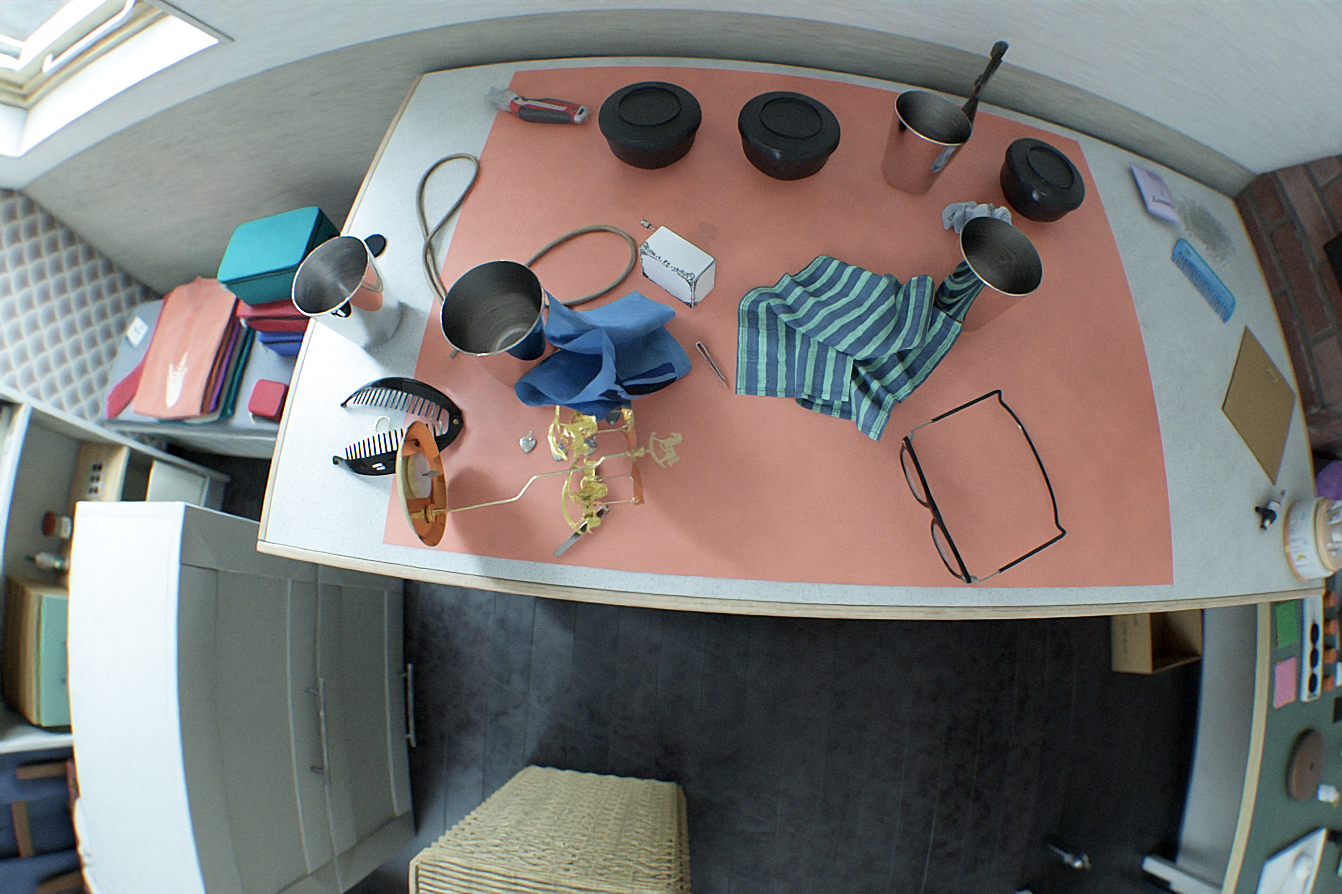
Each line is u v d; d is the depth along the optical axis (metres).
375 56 0.609
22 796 0.558
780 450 0.498
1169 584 0.462
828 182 0.574
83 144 0.574
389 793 1.095
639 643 1.299
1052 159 0.523
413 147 0.599
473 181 0.573
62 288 0.843
